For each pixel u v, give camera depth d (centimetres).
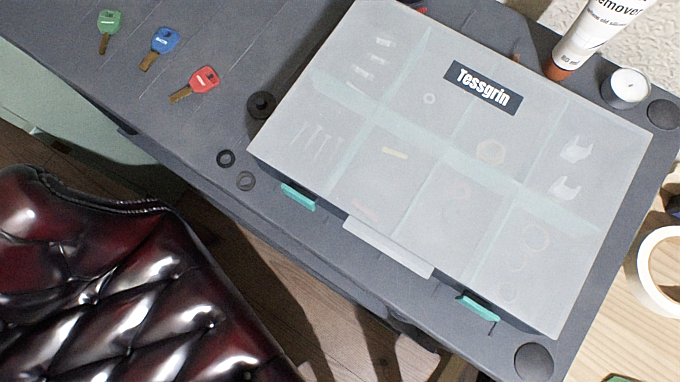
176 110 41.6
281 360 84.2
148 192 119.6
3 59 62.8
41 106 73.0
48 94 72.9
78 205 69.0
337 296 128.9
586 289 36.5
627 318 48.2
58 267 69.8
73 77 42.8
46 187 64.2
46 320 84.5
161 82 42.5
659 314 48.1
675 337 47.6
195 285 83.9
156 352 79.8
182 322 81.6
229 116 41.4
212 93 42.1
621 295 48.8
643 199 38.6
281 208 38.9
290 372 83.4
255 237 134.1
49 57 43.5
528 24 43.6
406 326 75.9
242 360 80.3
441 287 36.8
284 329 126.6
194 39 43.8
